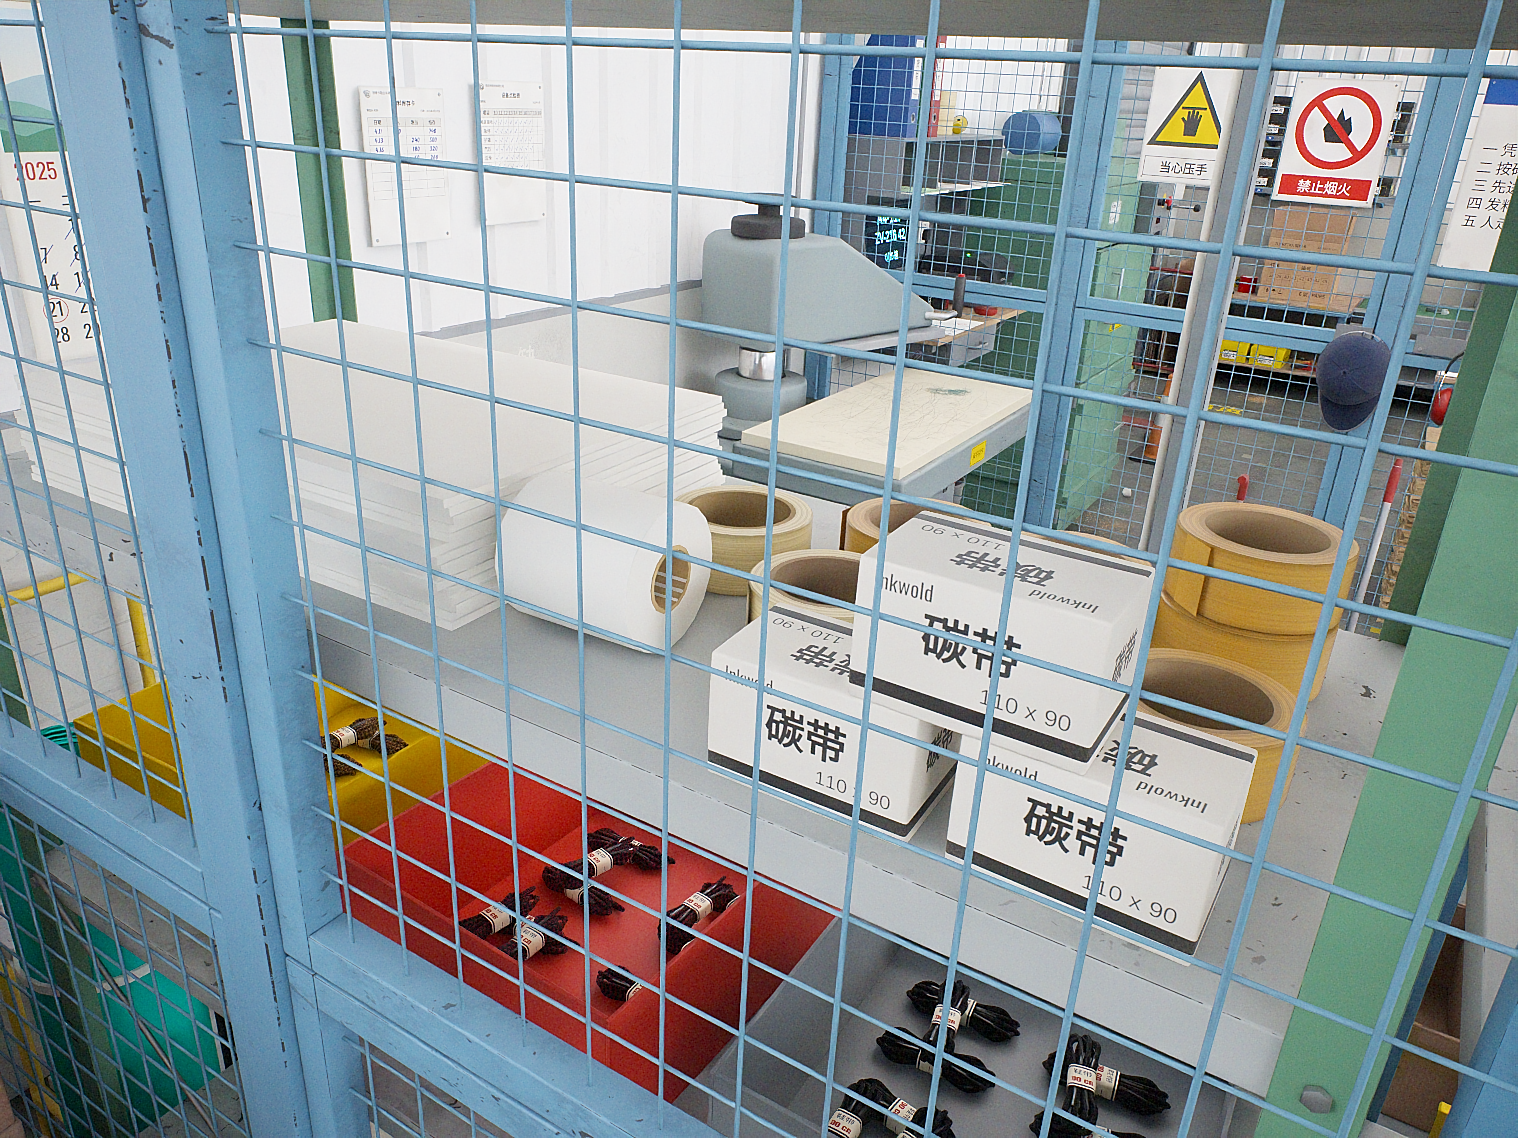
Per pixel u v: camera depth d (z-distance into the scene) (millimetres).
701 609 790
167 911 1078
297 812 700
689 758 513
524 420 887
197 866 791
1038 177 4259
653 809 609
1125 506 5235
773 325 2882
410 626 745
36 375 940
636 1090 634
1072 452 4586
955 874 535
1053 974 501
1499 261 694
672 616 727
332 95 1185
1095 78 3071
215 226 560
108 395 677
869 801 552
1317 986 431
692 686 689
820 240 2913
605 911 1085
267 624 646
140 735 1175
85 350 1784
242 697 682
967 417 2871
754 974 970
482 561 760
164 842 814
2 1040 1959
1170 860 472
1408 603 783
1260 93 307
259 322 594
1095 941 497
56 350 692
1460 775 380
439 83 2273
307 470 778
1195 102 2973
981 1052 961
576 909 1102
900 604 506
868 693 443
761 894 939
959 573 495
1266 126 1504
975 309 4125
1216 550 687
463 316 2484
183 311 587
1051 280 353
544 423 882
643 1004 819
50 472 949
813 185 3643
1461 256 2769
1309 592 345
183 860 798
